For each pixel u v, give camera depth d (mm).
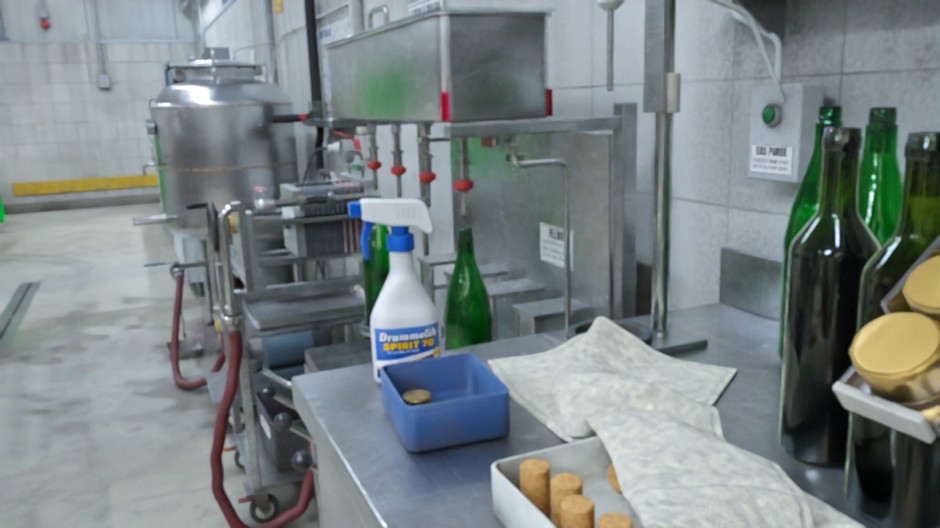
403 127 2629
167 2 9410
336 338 3888
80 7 9043
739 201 1197
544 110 1195
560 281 1463
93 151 9376
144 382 3357
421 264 1842
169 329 4149
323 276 2942
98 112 9321
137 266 5847
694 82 1259
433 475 690
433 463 713
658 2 947
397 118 1322
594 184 1314
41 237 7368
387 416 822
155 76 9506
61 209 9348
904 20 911
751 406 815
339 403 863
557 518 575
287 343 2910
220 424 2015
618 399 761
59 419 2985
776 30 1066
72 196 9372
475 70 1136
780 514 525
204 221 3576
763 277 1126
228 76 3624
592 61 1526
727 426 769
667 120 983
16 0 8773
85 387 3322
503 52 1149
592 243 1342
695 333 1066
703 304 1304
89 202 9461
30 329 4243
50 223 8279
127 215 8695
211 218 2103
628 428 638
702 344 1006
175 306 3430
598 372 839
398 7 2534
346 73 1589
